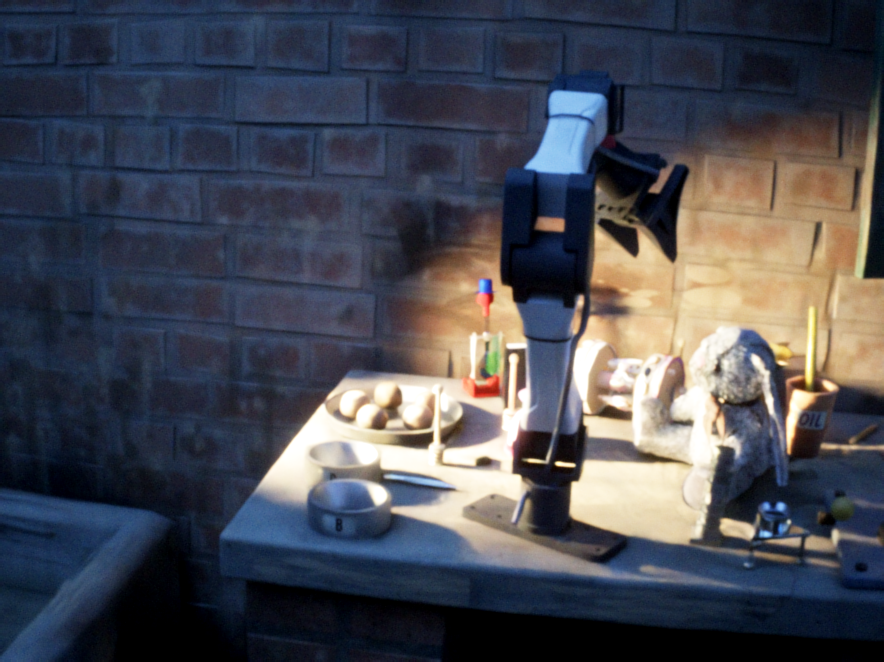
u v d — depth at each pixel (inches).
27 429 89.30
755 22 72.75
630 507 62.71
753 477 64.40
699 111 74.89
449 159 78.51
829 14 71.75
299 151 79.99
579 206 50.19
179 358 85.45
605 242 78.07
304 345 83.58
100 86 81.10
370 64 77.63
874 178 66.75
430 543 58.14
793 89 73.48
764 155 74.99
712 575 55.57
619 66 75.07
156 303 84.65
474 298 80.54
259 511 60.70
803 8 71.95
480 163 78.19
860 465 68.68
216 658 91.78
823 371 77.96
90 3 79.64
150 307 84.81
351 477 63.18
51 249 84.98
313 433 71.05
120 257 84.22
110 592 75.97
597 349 73.87
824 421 68.42
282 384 84.69
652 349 79.50
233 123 80.32
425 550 57.42
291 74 78.78
